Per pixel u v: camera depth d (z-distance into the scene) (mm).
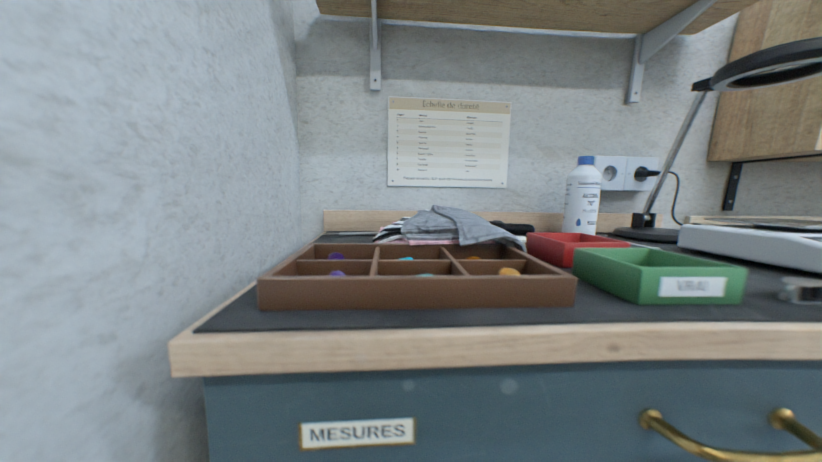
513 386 259
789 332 247
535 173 782
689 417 280
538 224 787
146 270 259
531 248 485
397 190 757
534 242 476
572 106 762
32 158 181
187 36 314
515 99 746
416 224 450
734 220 492
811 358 253
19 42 177
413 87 720
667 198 826
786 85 671
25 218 177
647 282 274
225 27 387
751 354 248
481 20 675
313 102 706
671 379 272
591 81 756
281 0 595
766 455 241
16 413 176
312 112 709
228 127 392
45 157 187
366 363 220
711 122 802
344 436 252
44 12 190
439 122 735
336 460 255
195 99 325
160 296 275
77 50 207
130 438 248
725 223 834
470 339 224
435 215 525
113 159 229
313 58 690
